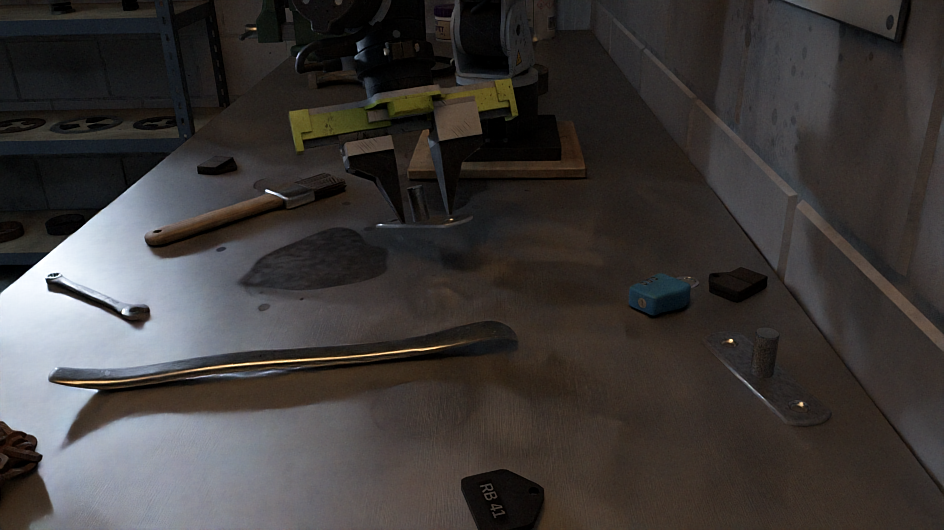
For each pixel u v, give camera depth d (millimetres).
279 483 416
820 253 548
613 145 955
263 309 593
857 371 496
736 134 750
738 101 730
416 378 503
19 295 624
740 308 577
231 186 850
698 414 462
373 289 619
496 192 814
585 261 657
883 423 450
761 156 681
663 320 564
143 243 713
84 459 437
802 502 394
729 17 749
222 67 2717
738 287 587
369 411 472
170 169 909
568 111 1108
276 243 706
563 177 844
